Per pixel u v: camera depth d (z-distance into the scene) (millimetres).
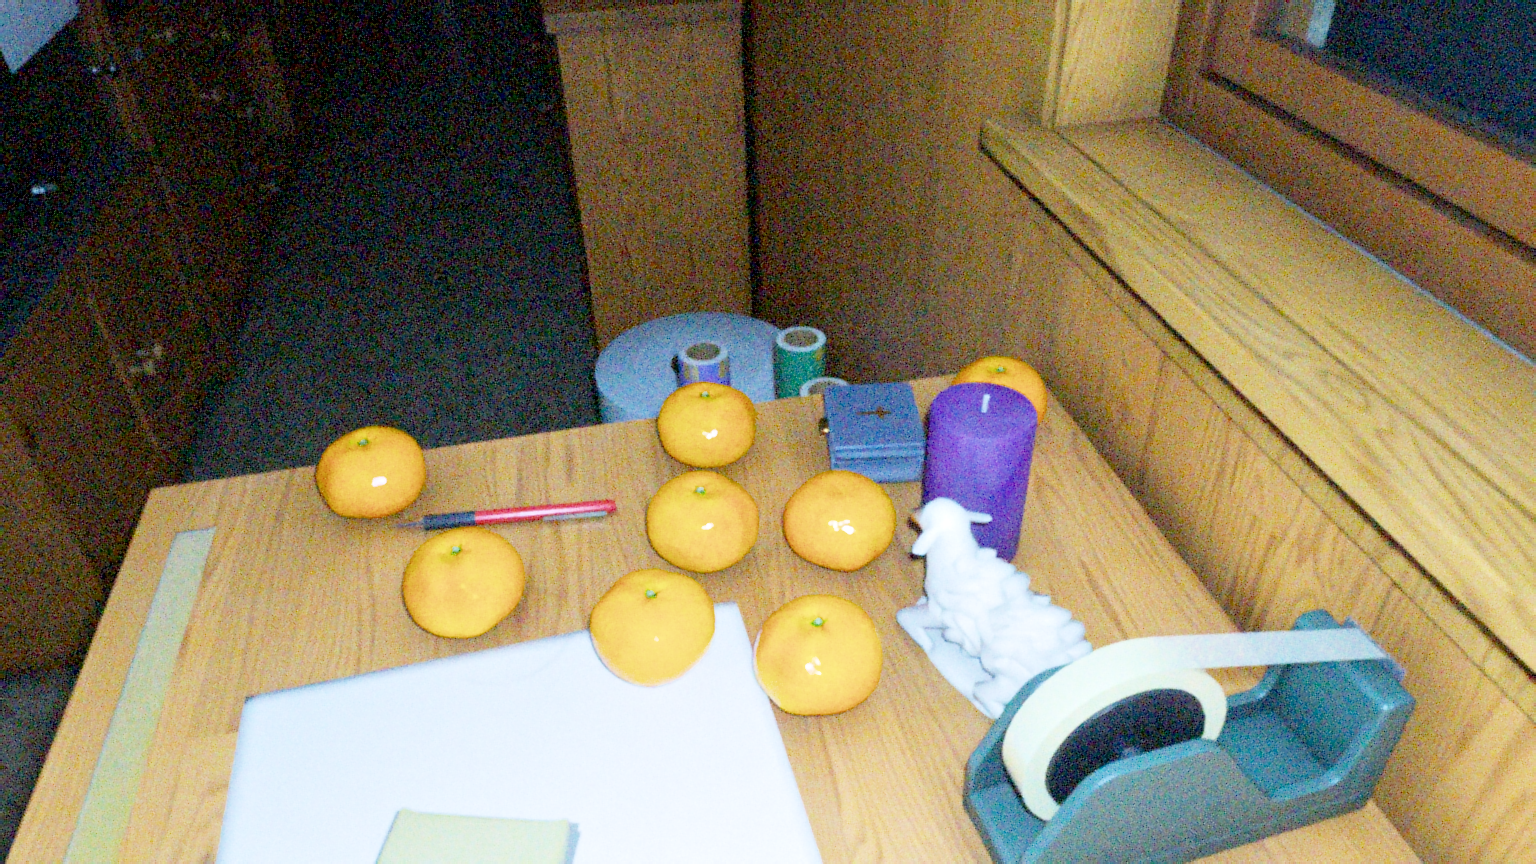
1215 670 578
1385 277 572
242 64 2998
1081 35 728
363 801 524
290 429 2328
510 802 522
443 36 4749
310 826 514
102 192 1985
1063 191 680
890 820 509
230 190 2710
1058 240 768
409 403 2399
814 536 619
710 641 568
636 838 504
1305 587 562
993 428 592
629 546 670
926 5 973
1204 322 547
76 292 1781
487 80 4235
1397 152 573
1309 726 507
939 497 622
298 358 2566
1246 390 521
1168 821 459
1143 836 460
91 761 548
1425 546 422
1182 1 727
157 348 1987
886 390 747
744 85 1889
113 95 2098
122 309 1952
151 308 2111
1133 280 610
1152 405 687
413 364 2532
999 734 479
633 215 1912
